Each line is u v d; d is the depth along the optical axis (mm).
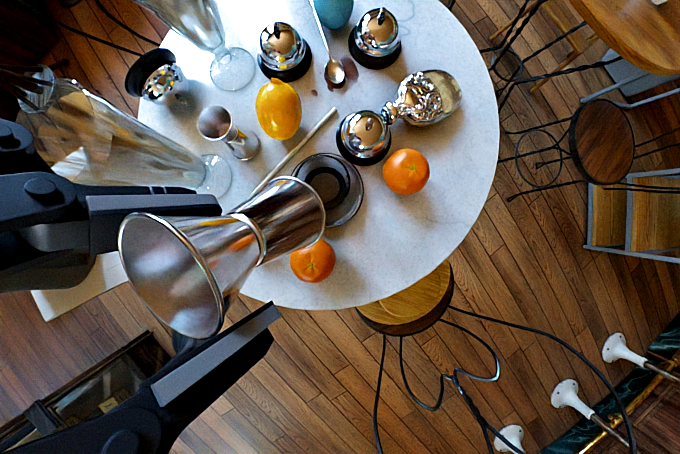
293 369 1067
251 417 1078
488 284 1074
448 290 590
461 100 279
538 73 1017
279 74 259
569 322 1110
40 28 819
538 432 1154
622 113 578
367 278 289
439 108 249
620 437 789
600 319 1119
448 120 280
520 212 1057
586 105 573
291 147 275
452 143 282
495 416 1130
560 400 1110
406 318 587
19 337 1008
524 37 1003
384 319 585
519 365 1113
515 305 1088
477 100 279
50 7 900
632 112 1048
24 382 1025
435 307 592
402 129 278
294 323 1052
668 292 1135
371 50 248
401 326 592
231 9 261
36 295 365
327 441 1101
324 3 220
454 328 1082
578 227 1076
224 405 1069
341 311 1056
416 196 284
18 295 993
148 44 944
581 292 1101
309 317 1053
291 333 1055
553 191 1057
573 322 1111
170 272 64
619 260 1100
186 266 68
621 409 212
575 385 1119
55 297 367
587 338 1123
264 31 225
